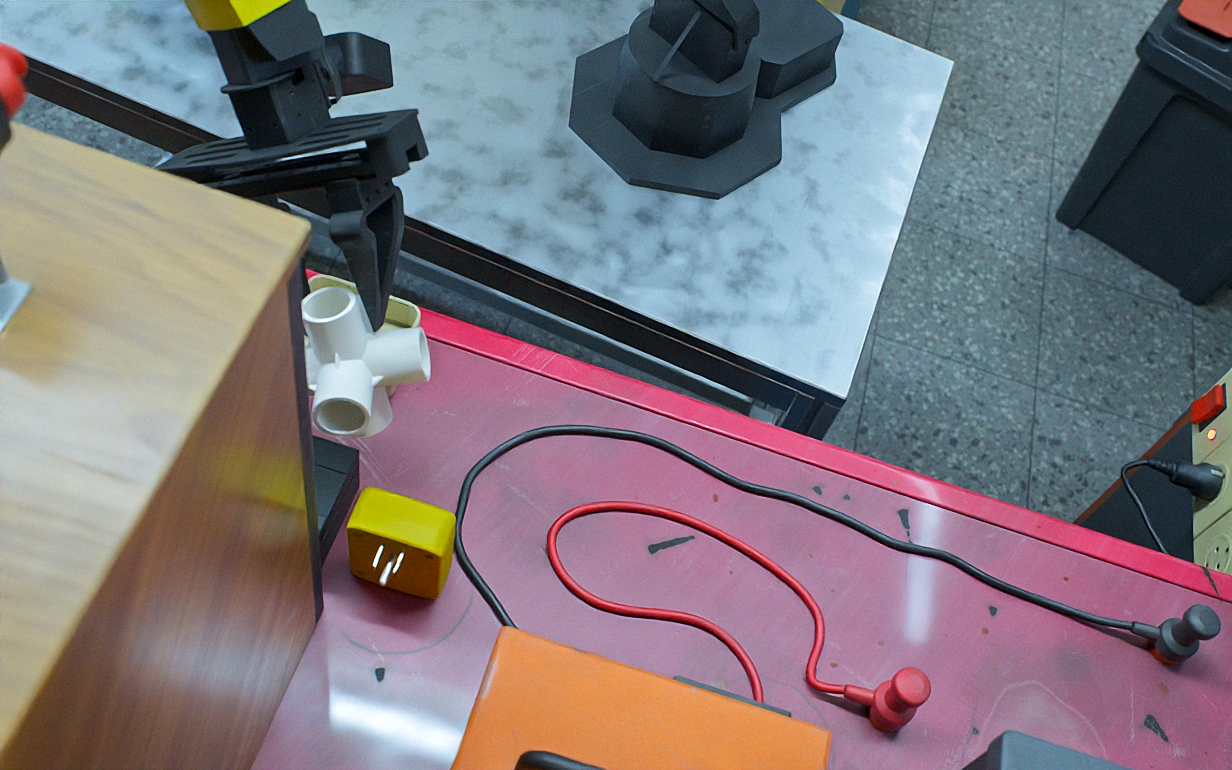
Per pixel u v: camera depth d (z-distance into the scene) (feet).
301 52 2.043
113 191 1.494
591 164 3.603
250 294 1.452
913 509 2.943
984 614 2.821
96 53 3.447
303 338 1.713
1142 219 7.446
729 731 2.111
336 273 6.391
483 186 3.468
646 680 2.132
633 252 3.447
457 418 2.822
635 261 3.430
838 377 3.348
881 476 2.978
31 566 1.220
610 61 3.826
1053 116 8.350
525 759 1.905
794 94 3.918
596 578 2.670
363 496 2.374
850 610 2.755
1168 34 6.550
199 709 1.803
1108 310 7.416
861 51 4.157
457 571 2.612
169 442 1.325
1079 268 7.568
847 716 2.611
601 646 2.585
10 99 1.282
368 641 2.487
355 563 2.488
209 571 1.628
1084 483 6.638
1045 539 2.974
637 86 3.536
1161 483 4.641
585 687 2.102
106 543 1.248
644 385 2.985
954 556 2.870
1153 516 4.618
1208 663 2.872
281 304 1.563
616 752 2.050
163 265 1.449
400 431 2.773
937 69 4.188
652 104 3.528
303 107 2.136
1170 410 7.065
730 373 3.411
